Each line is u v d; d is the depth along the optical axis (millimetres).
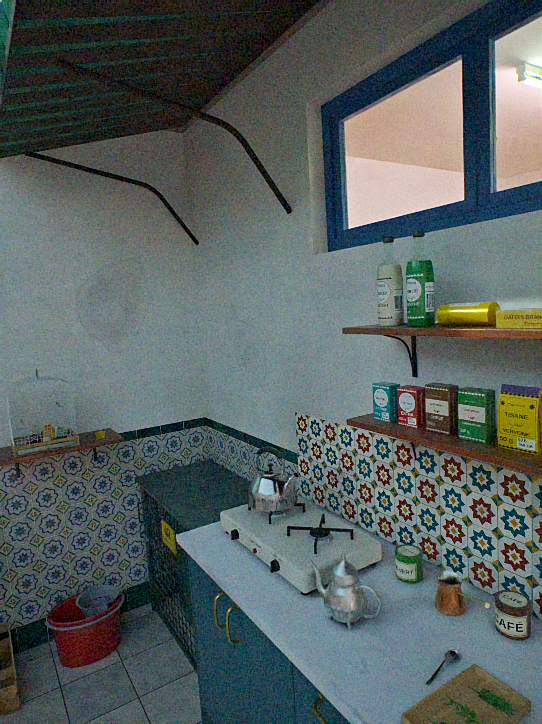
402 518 1723
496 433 1328
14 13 1297
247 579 1607
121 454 2887
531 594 1334
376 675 1164
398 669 1178
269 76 2130
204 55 1979
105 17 1455
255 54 2147
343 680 1155
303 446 2206
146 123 2662
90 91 1978
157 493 2607
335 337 1944
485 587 1459
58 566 2738
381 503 1807
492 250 1331
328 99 1924
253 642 1544
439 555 1597
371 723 1033
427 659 1205
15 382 2569
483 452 1177
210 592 1815
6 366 2542
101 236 2753
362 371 1831
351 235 1909
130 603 2973
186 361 3071
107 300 2792
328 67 1805
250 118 2299
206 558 1758
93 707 2259
